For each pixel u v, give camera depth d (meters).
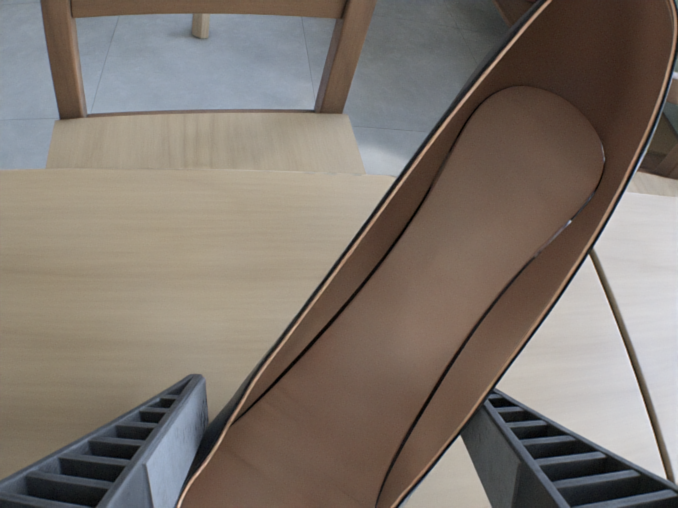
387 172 1.342
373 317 0.164
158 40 1.458
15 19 1.405
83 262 0.211
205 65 1.432
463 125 0.163
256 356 0.206
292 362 0.179
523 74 0.165
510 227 0.153
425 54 1.700
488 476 0.125
